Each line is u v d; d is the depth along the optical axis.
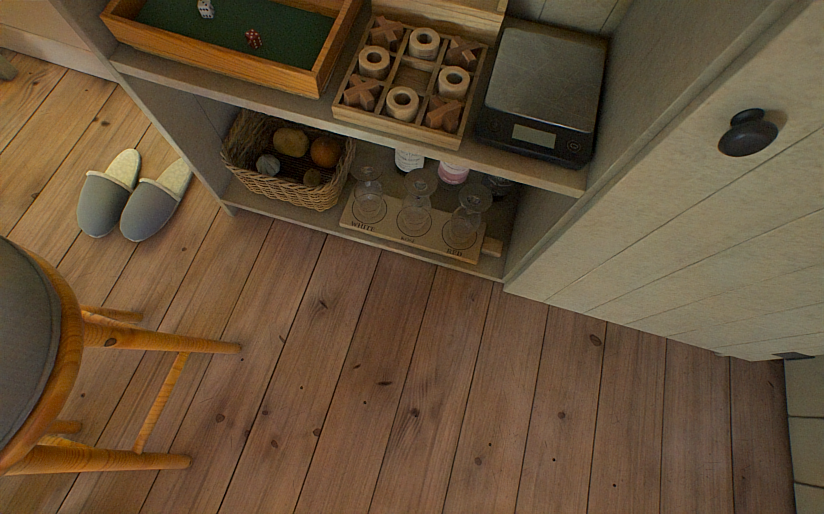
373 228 0.824
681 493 0.782
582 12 0.551
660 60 0.389
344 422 0.800
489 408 0.822
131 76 0.560
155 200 0.892
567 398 0.835
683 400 0.844
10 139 0.992
